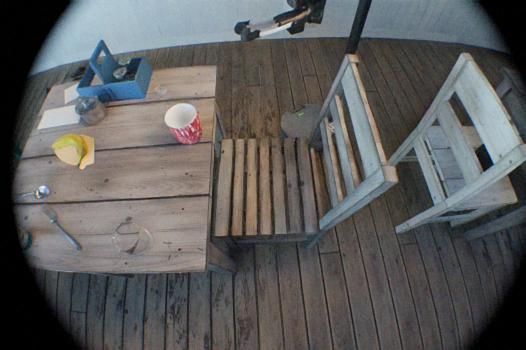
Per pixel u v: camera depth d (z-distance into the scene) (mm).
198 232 548
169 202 581
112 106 735
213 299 1137
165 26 1905
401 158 1282
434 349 1013
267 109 1721
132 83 686
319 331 1074
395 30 2116
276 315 1108
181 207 576
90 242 527
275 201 903
